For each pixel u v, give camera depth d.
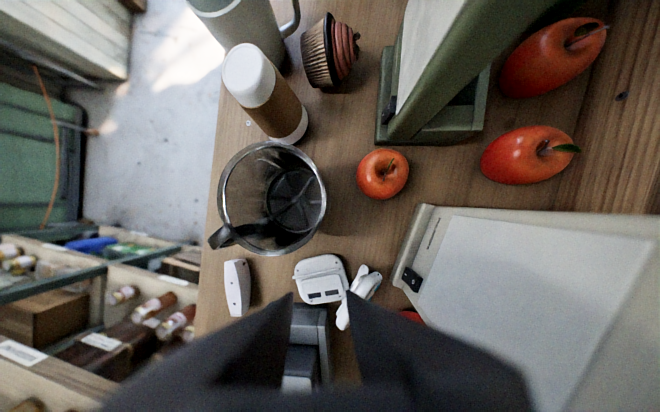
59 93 1.451
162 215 1.364
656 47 0.142
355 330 0.081
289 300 0.093
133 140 1.370
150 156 1.351
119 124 1.384
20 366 0.388
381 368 0.051
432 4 0.098
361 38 0.218
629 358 0.053
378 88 0.211
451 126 0.163
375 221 0.228
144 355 0.715
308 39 0.175
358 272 0.232
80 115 1.373
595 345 0.059
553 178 0.193
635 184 0.141
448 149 0.209
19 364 0.390
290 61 0.235
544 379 0.068
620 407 0.052
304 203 0.226
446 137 0.181
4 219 1.169
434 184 0.213
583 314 0.064
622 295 0.057
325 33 0.164
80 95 1.435
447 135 0.175
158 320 0.790
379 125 0.202
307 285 0.229
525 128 0.156
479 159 0.204
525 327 0.079
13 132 1.134
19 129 1.163
